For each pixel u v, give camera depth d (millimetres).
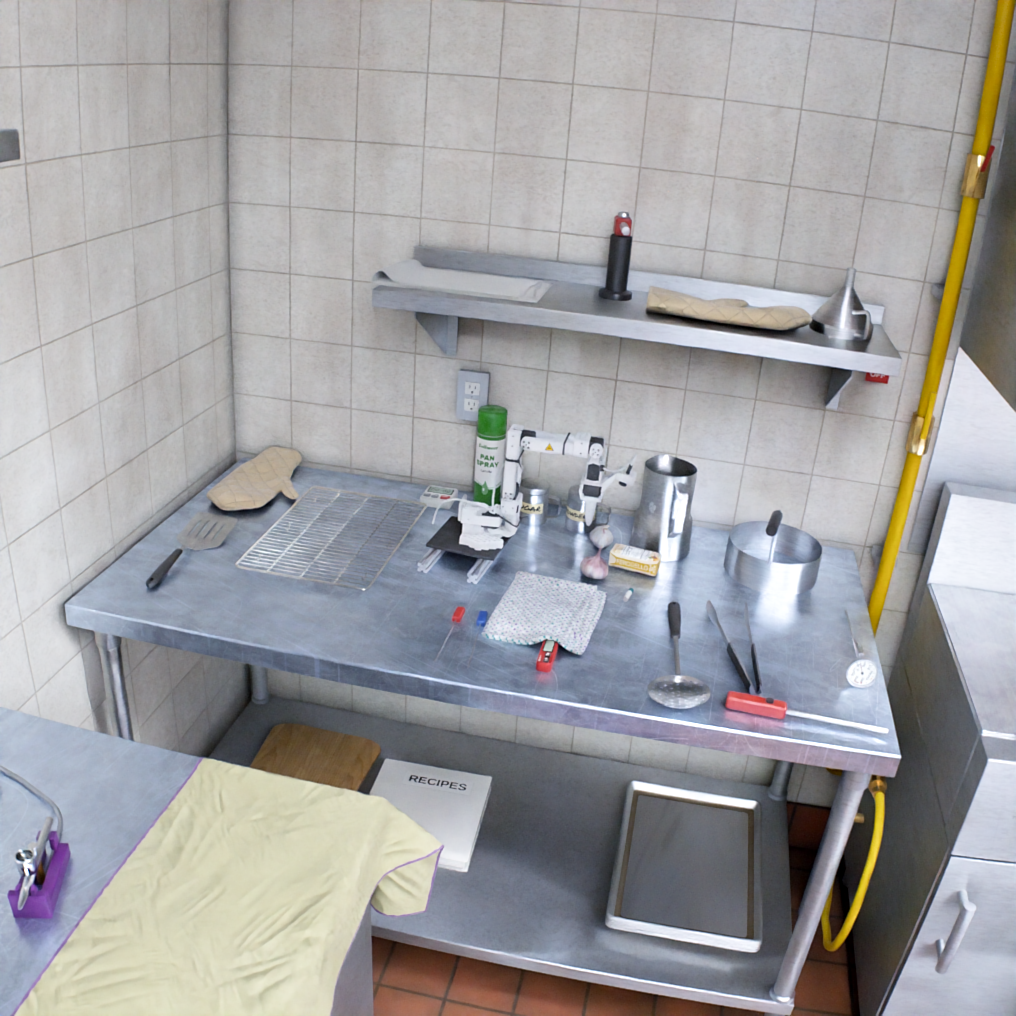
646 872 2093
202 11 1836
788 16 1748
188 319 2030
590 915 2002
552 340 2102
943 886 1594
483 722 2554
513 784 2368
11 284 1443
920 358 1965
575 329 1794
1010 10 1588
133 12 1609
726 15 1769
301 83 1970
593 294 1939
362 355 2198
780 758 1532
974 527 1953
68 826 1204
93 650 1846
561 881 2086
